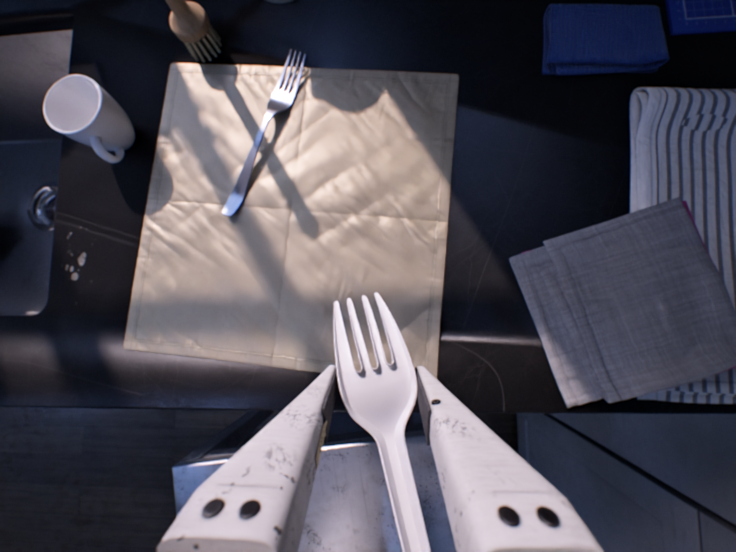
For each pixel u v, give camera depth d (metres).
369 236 0.309
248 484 0.070
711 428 0.424
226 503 0.065
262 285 0.312
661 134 0.291
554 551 0.055
